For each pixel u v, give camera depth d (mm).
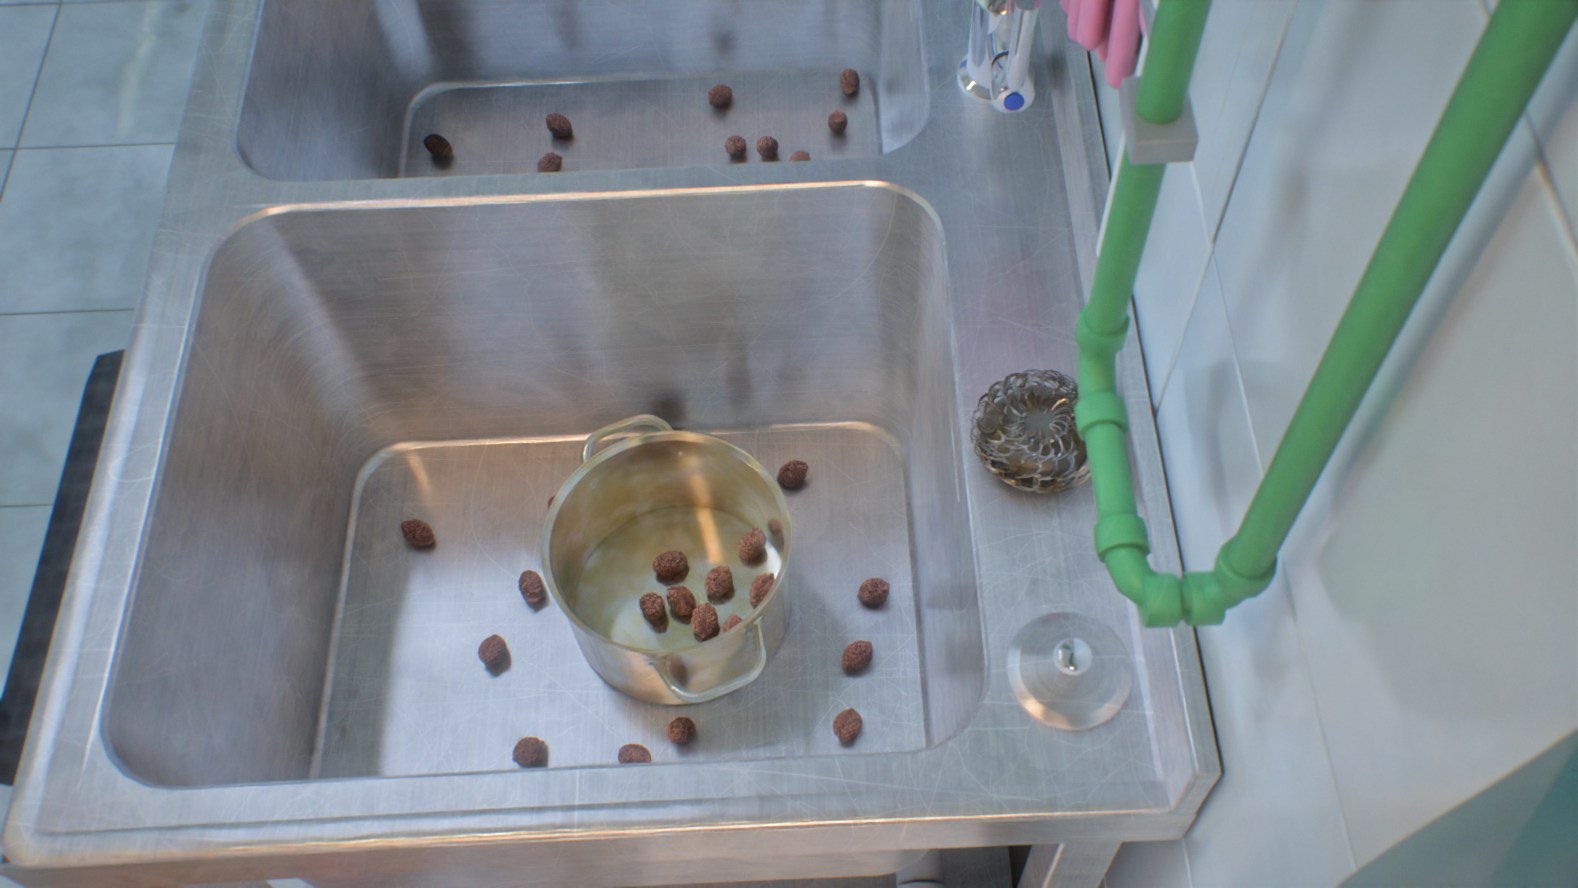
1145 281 825
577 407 1188
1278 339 596
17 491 1878
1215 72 672
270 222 993
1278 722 622
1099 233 847
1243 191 635
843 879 1391
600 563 1154
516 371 1145
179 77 2245
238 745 963
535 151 1384
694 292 1071
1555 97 374
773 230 1017
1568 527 376
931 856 1224
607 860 796
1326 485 548
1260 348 620
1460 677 443
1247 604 658
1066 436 839
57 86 2242
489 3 1354
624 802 768
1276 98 587
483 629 1132
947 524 955
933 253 986
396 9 1347
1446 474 445
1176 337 761
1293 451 500
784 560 1034
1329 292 536
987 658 805
